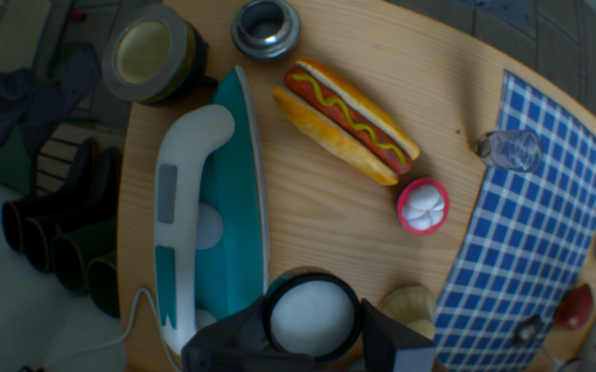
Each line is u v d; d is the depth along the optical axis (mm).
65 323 386
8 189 793
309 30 269
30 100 214
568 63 1049
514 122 277
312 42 271
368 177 296
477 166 291
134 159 295
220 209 226
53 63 1065
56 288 464
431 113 282
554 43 1033
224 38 270
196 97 283
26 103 192
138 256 317
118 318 466
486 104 278
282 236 309
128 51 202
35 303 383
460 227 305
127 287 326
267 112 285
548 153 283
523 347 340
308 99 243
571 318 282
